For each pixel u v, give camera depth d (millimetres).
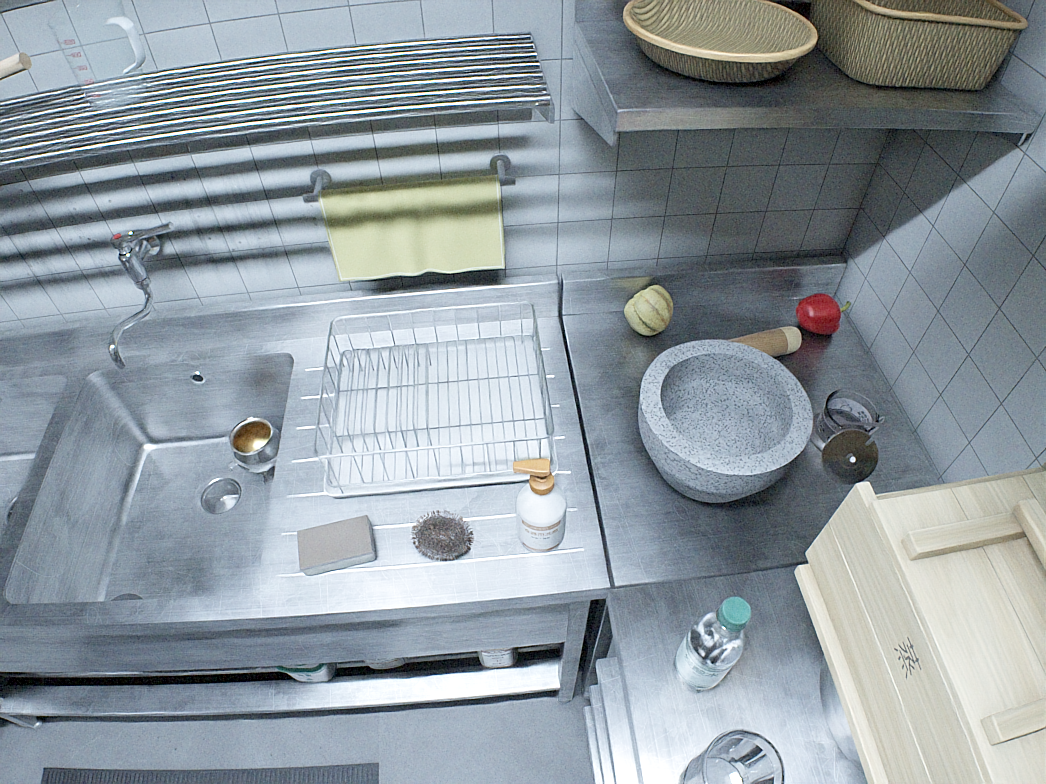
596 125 799
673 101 696
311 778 1426
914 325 1057
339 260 1078
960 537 575
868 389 1142
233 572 1203
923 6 816
